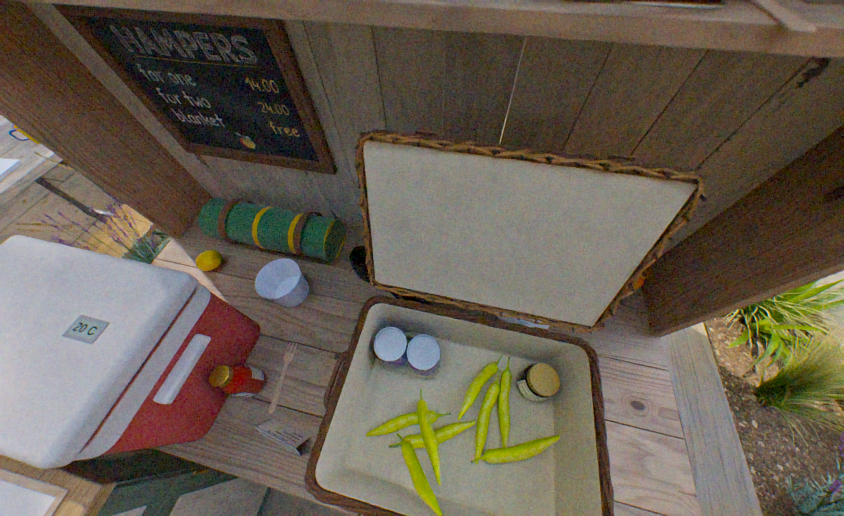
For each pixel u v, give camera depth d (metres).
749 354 0.898
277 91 0.579
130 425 0.463
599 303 0.492
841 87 0.381
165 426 0.527
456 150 0.389
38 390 0.411
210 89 0.613
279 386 0.687
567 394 0.584
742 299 0.518
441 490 0.569
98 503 0.503
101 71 0.652
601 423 0.463
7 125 1.351
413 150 0.394
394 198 0.451
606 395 0.662
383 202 0.461
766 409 0.817
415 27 0.272
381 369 0.694
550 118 0.507
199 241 0.930
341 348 0.735
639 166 0.345
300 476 0.595
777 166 0.487
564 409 0.585
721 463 0.684
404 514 0.416
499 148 0.366
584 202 0.386
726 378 0.864
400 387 0.671
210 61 0.556
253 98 0.607
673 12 0.229
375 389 0.670
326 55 0.503
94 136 0.688
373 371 0.692
